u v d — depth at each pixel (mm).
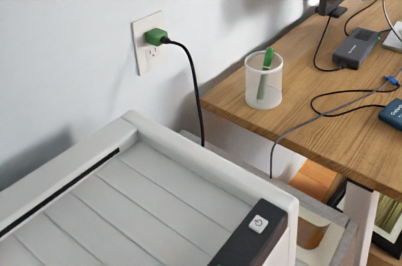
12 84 544
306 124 784
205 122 974
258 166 1305
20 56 544
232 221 488
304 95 872
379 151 722
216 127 1023
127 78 721
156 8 741
